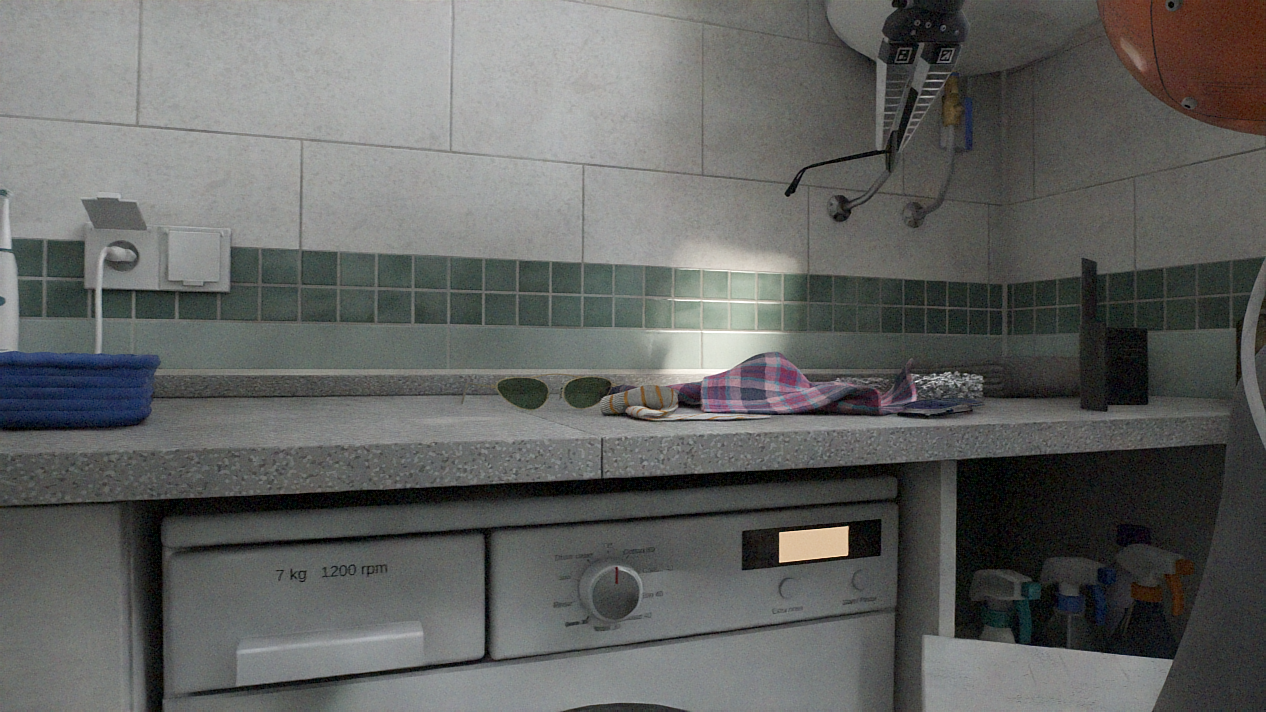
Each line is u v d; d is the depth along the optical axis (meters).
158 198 0.997
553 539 0.603
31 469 0.434
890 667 0.718
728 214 1.282
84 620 0.462
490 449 0.526
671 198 1.247
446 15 1.125
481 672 0.588
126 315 0.984
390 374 1.084
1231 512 0.281
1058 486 1.345
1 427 0.549
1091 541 1.282
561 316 1.184
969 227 1.458
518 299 1.162
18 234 0.943
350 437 0.536
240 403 0.895
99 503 0.466
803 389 0.868
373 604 0.557
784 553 0.673
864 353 1.375
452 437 0.541
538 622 0.599
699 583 0.646
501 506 0.592
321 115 1.066
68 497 0.441
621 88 1.218
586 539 0.613
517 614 0.594
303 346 1.059
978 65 1.244
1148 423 0.746
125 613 0.477
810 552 0.682
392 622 0.562
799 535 0.678
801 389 0.867
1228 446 0.295
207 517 0.523
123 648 0.472
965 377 0.917
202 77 1.015
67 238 0.961
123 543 0.475
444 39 1.124
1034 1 1.029
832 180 1.352
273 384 1.029
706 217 1.268
